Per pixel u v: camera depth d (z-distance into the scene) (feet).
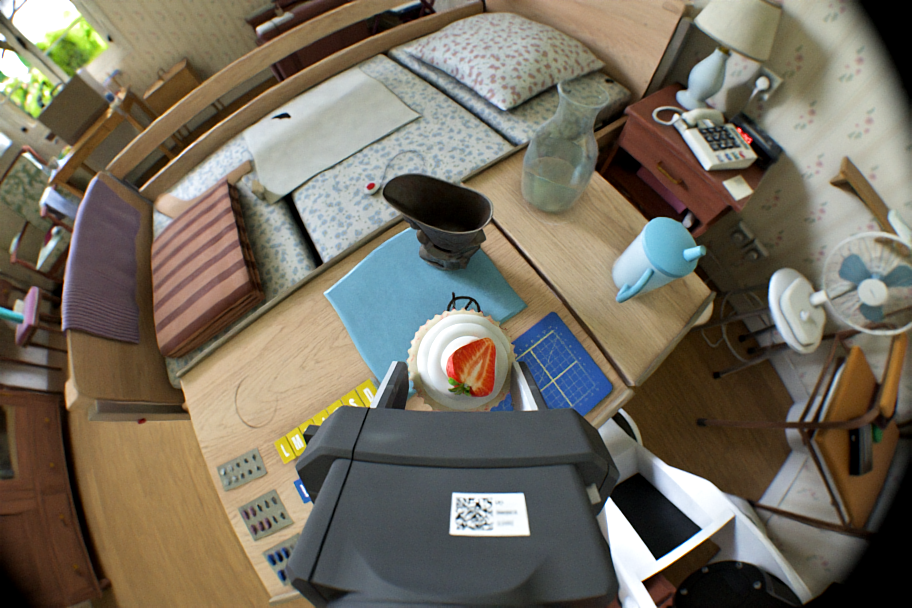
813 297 1.573
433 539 0.181
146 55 4.413
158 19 3.970
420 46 2.982
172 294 2.062
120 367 1.698
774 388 2.584
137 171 6.414
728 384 2.801
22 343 3.317
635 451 1.076
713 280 3.320
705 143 1.795
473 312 0.573
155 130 2.535
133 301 2.146
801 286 1.676
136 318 2.084
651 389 3.024
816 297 1.535
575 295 1.181
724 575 0.424
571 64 2.519
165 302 2.046
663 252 0.841
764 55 1.168
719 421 2.364
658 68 2.440
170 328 1.955
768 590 0.272
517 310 1.184
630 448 1.077
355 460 0.264
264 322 1.332
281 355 1.258
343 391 1.165
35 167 3.653
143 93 5.049
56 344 4.819
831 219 1.424
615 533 0.734
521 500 0.208
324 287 1.355
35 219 4.250
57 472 2.870
